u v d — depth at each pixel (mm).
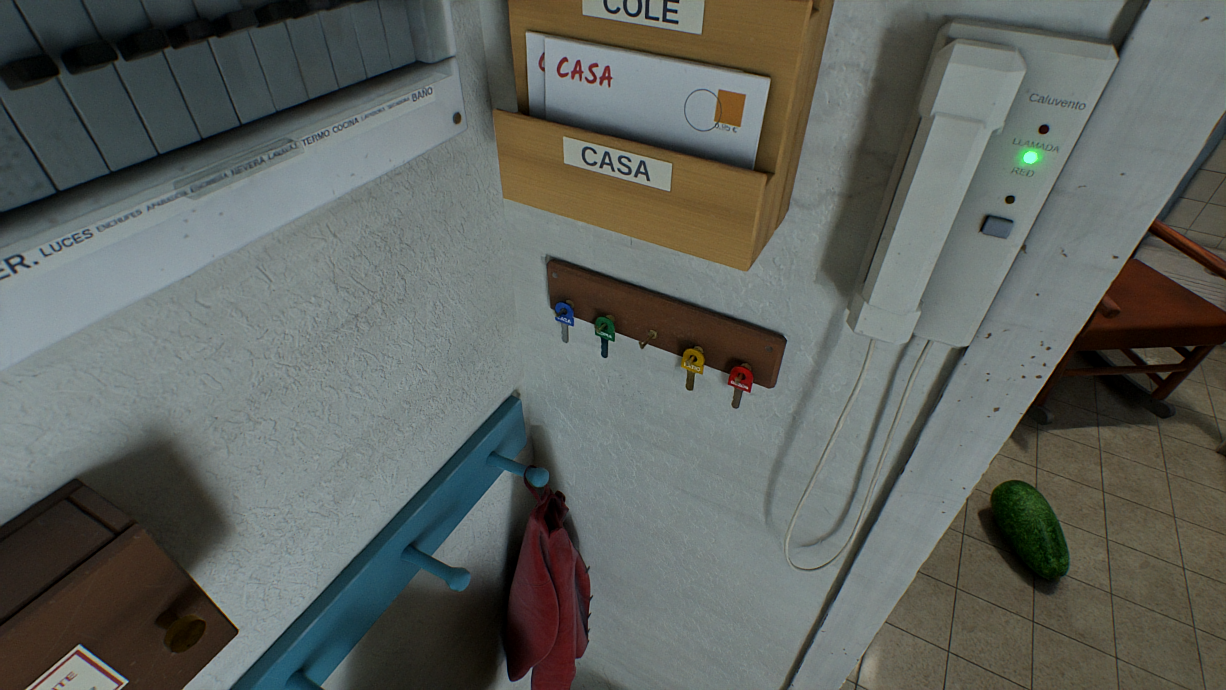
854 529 637
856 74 407
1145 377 2451
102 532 326
